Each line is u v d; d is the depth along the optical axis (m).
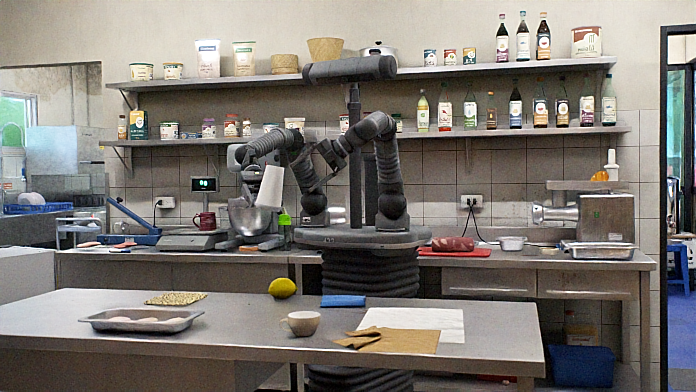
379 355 1.682
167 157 4.481
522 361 1.599
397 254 2.555
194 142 4.133
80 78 9.130
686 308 6.112
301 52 4.229
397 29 4.078
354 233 2.597
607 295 3.185
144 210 4.536
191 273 3.758
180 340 1.836
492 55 3.948
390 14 4.084
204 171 4.420
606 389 3.353
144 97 4.505
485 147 3.978
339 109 4.184
